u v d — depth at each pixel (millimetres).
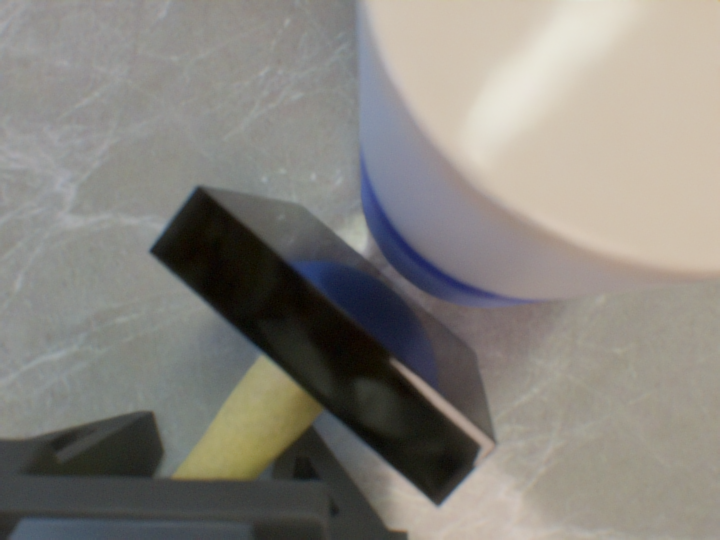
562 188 53
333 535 112
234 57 174
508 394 162
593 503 158
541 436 160
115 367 165
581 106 53
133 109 173
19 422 164
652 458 159
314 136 171
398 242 121
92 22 176
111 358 165
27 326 167
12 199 171
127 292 167
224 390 164
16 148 173
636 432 160
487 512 158
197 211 97
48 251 169
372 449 94
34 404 164
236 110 172
